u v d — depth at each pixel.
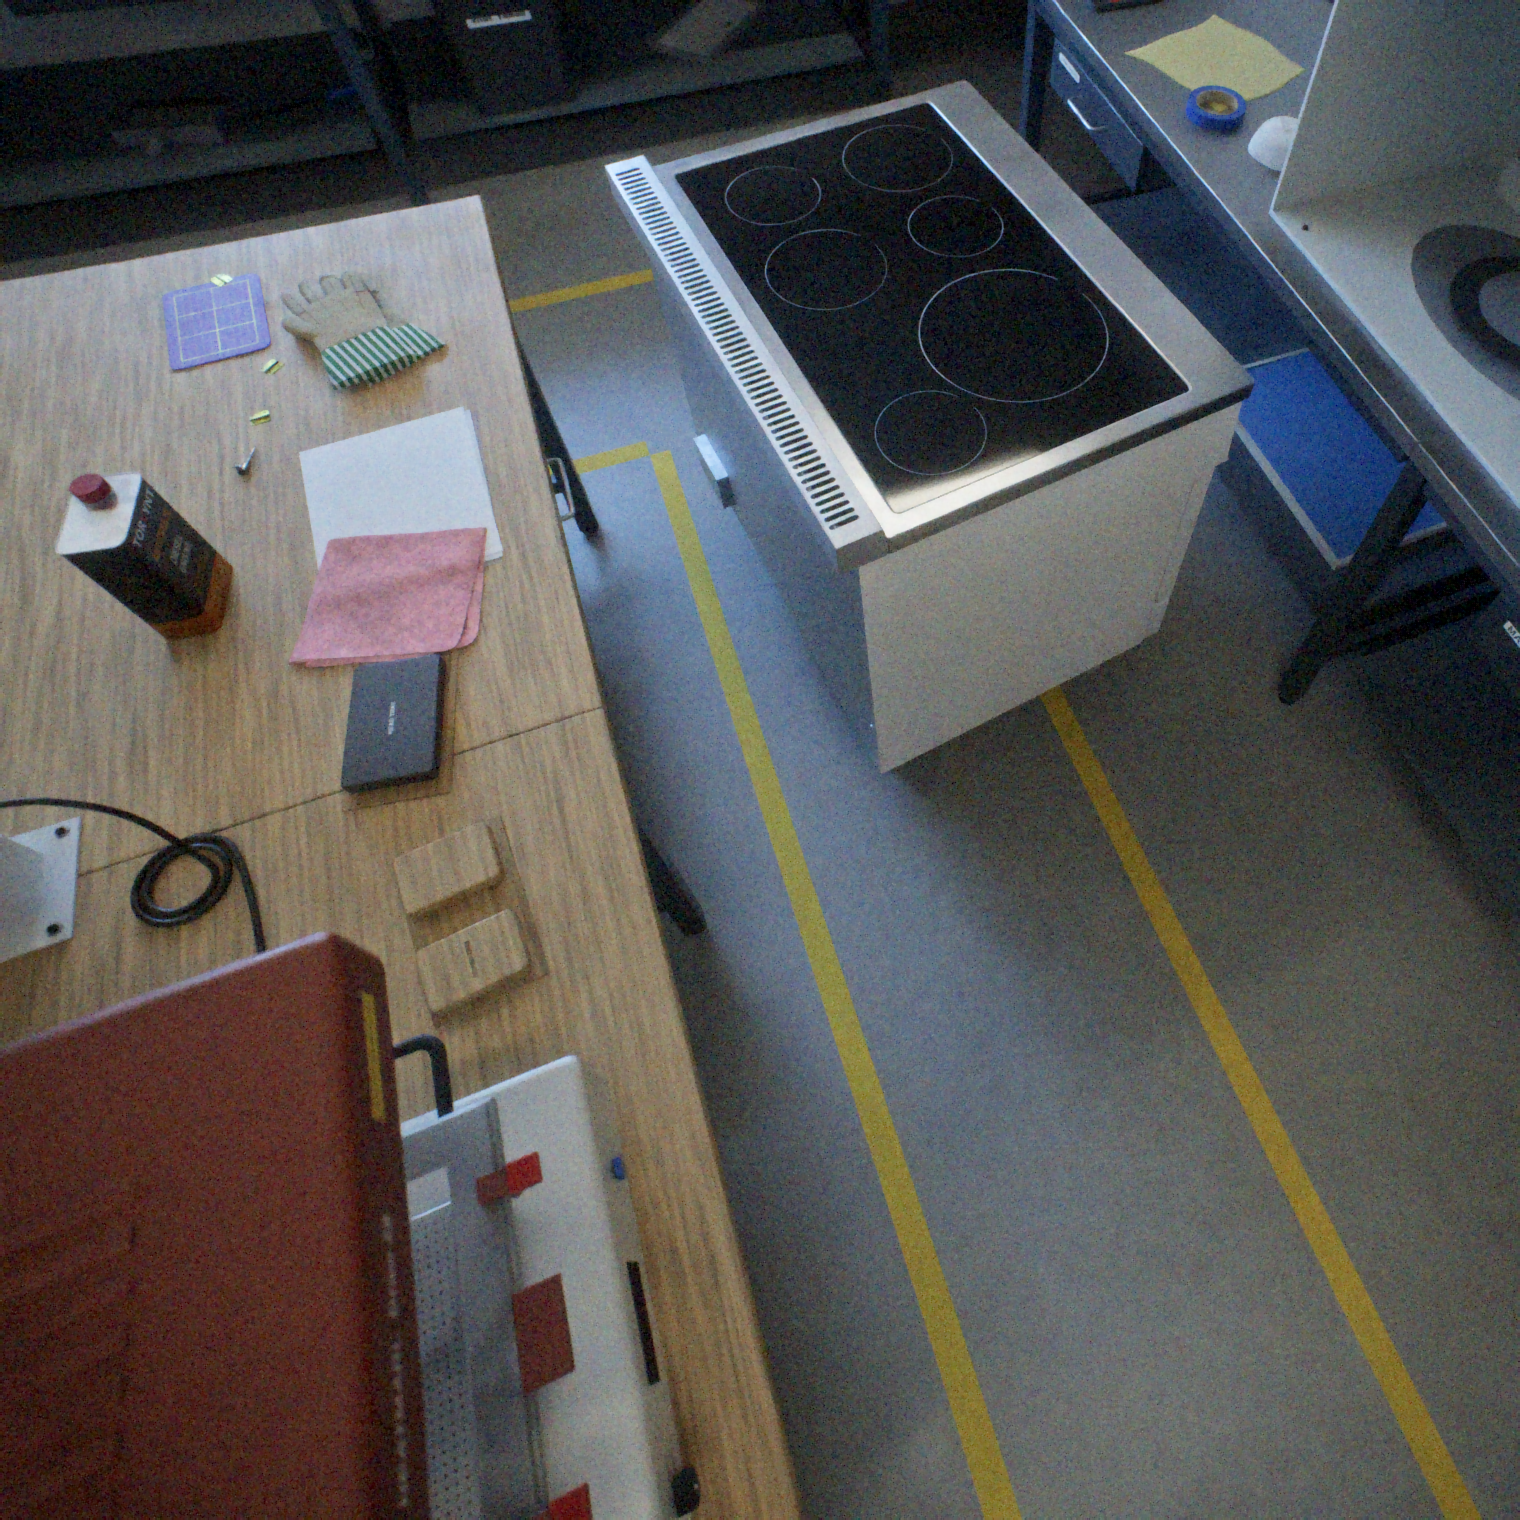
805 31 3.384
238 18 3.153
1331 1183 1.836
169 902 1.137
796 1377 1.645
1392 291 1.791
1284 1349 1.700
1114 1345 1.690
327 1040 0.560
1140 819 2.192
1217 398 1.625
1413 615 2.275
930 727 2.011
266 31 3.205
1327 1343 1.708
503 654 1.326
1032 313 1.710
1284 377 2.603
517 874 1.171
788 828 2.138
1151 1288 1.735
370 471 1.469
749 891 2.062
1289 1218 1.802
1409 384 1.686
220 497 1.435
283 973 0.576
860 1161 1.814
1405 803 2.244
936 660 1.806
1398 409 1.654
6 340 1.569
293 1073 0.549
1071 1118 1.870
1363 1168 1.852
